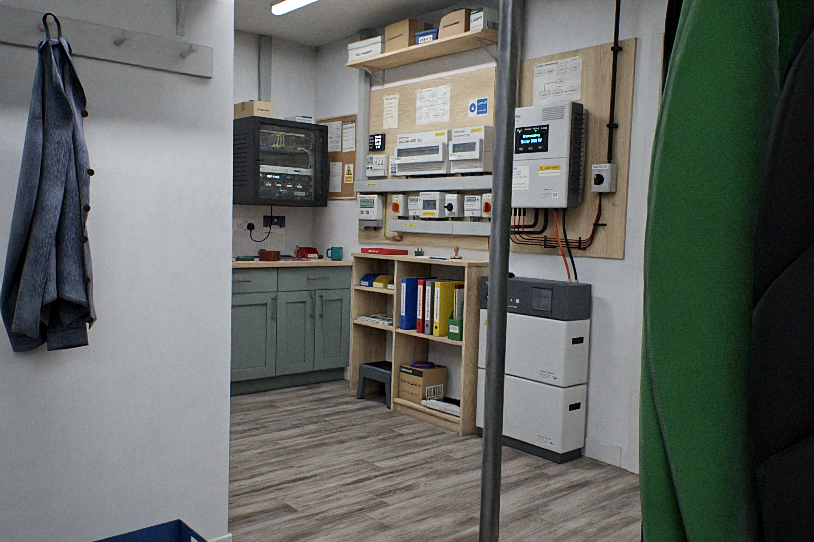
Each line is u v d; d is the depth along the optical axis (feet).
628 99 10.769
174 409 7.166
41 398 6.363
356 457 11.157
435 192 13.652
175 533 7.178
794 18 1.469
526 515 9.137
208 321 7.330
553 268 11.971
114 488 6.841
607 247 11.103
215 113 7.214
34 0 6.102
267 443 11.729
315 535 8.379
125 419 6.857
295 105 16.991
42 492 6.431
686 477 1.426
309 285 15.608
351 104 16.199
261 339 14.963
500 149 2.778
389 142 15.111
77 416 6.571
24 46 6.077
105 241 6.612
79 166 5.905
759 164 1.366
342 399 14.736
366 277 14.885
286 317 15.319
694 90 1.382
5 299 5.902
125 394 6.838
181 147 7.011
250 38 16.115
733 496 1.409
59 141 5.785
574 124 10.999
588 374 11.494
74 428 6.563
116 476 6.845
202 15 7.055
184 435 7.257
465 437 12.369
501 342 2.835
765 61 1.355
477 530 8.645
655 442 1.482
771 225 1.300
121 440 6.848
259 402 14.314
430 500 9.525
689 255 1.399
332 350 16.174
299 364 15.594
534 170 11.435
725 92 1.355
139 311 6.863
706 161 1.372
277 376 15.482
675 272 1.420
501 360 2.841
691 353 1.405
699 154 1.379
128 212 6.727
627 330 10.934
